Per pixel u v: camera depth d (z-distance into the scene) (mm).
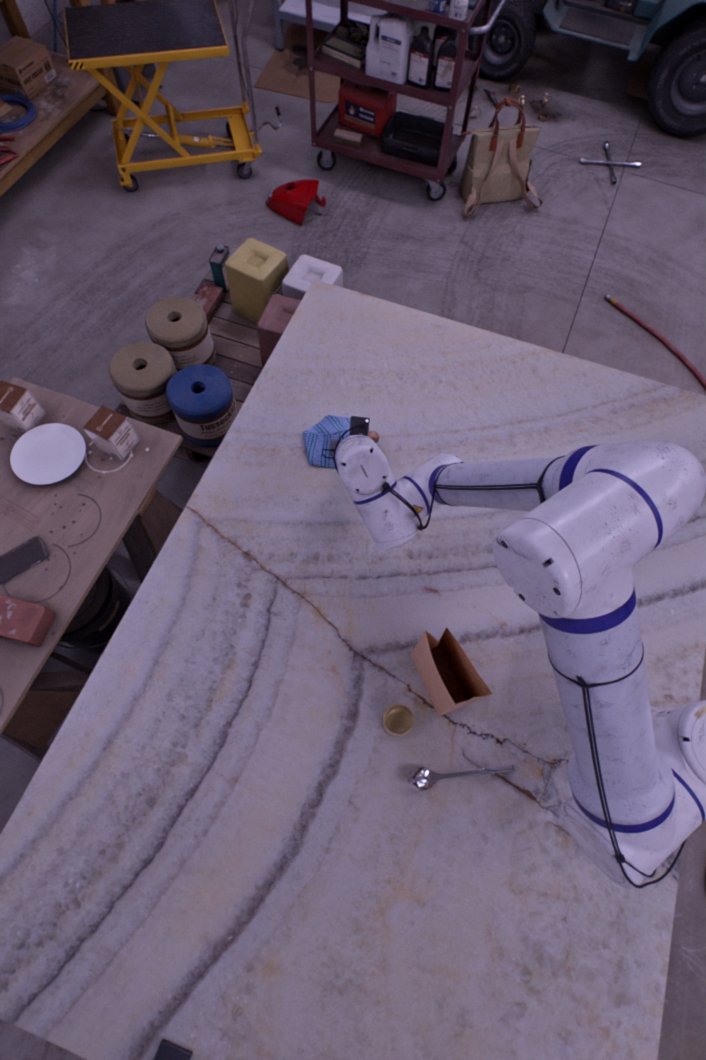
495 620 1319
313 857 1110
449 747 1202
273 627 1291
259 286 2364
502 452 1507
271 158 3246
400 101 3514
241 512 1405
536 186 3240
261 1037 995
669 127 3424
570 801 960
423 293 2869
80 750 1171
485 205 3157
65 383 2558
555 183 3257
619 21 3329
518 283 2924
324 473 1459
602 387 1608
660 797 838
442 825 1141
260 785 1158
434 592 1340
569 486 653
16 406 1506
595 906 1095
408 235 3035
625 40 3253
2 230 2929
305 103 3467
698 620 1339
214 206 3066
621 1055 1005
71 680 1627
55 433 1585
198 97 3449
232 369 2477
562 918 1085
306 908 1075
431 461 1201
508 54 3508
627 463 640
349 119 3094
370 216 3083
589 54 3811
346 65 2751
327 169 3213
